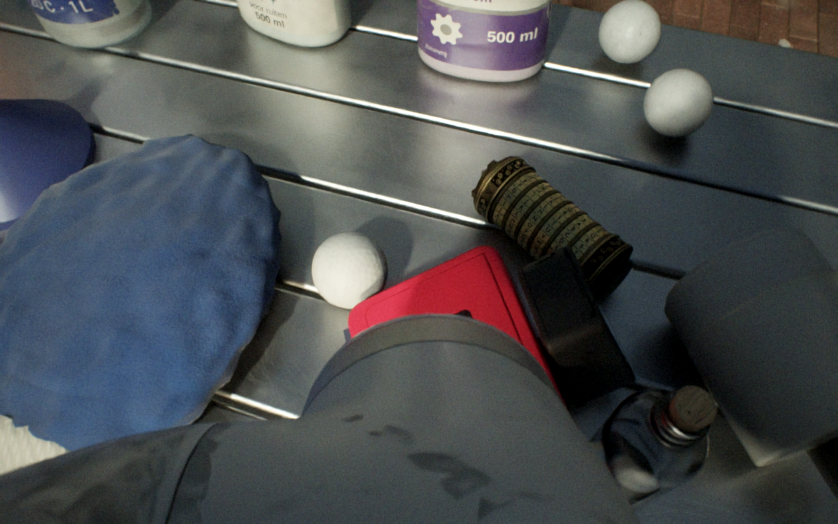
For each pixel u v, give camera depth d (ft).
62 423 0.989
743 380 0.915
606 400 1.093
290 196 1.341
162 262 1.076
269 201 1.208
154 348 1.018
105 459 0.339
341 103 1.497
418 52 1.551
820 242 1.237
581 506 0.303
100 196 1.203
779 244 0.937
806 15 5.068
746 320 0.914
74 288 1.085
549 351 0.903
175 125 1.459
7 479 0.297
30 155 1.308
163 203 1.152
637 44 1.408
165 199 1.166
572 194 1.317
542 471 0.320
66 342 1.036
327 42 1.556
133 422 0.992
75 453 0.347
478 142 1.398
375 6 1.646
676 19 5.090
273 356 1.158
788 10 5.127
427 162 1.374
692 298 0.984
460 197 1.324
